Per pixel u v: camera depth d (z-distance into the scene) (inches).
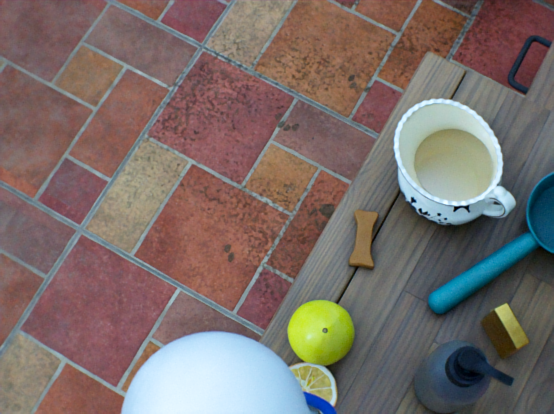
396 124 33.04
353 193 32.21
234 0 74.97
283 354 30.43
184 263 67.89
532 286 31.19
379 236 31.72
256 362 14.07
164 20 74.26
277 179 70.00
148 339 66.14
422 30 74.04
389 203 32.10
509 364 30.35
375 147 32.76
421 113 30.12
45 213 69.04
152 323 66.47
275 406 13.69
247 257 68.07
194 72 72.79
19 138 70.96
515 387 30.11
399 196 32.18
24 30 73.96
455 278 30.43
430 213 30.16
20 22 74.20
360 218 31.46
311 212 69.12
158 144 70.89
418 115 30.10
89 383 65.06
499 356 30.43
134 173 70.09
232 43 73.62
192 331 66.31
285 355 30.42
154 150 70.69
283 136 71.11
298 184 69.88
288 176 70.08
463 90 33.49
